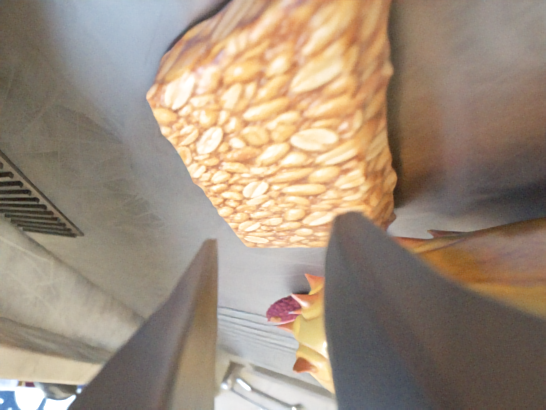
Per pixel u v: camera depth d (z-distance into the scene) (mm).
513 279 96
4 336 256
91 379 58
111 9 93
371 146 96
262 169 106
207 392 74
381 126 94
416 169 110
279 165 103
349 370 58
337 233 62
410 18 78
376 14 73
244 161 105
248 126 93
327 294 67
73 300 544
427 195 119
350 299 55
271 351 526
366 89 82
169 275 309
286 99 83
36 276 446
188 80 87
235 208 132
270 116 88
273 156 100
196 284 66
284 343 417
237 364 1017
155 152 136
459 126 96
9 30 113
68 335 573
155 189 163
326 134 89
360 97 82
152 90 94
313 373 136
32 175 209
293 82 80
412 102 92
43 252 440
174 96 92
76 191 203
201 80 85
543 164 103
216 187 123
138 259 296
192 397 60
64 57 112
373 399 50
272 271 212
